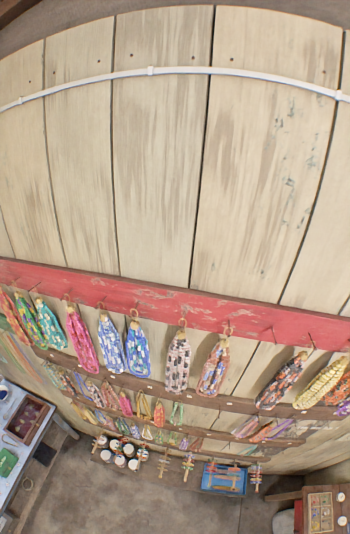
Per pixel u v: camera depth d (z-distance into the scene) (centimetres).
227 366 46.6
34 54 20.3
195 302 42.9
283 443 83.4
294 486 136.5
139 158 30.9
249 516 118.9
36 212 40.9
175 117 26.1
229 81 21.3
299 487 134.8
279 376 47.7
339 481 97.9
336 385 46.2
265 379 56.7
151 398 80.1
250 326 43.4
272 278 38.2
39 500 113.8
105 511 119.4
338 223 28.9
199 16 15.6
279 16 13.2
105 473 148.4
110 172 33.2
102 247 42.8
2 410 117.3
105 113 27.1
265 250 35.4
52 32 19.2
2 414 114.8
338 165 23.9
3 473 78.4
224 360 45.6
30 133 30.2
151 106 25.6
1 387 129.9
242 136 25.8
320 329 39.6
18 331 64.3
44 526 95.7
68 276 47.1
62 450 158.9
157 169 31.5
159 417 76.5
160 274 43.5
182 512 124.8
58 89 24.3
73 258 46.4
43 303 51.4
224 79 21.3
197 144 28.0
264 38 16.0
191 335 52.2
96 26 17.6
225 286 41.7
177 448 118.3
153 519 118.4
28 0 12.7
